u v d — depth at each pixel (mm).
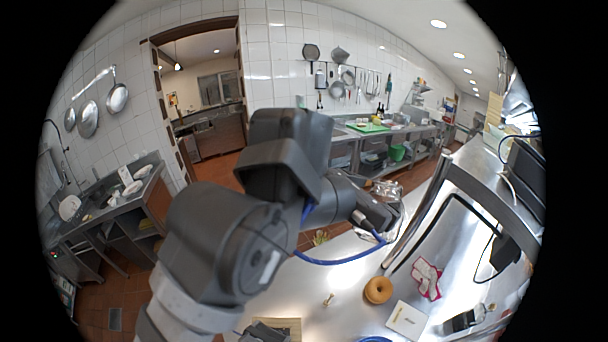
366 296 379
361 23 1191
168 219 71
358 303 376
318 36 1207
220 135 3096
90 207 722
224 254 54
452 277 337
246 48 1050
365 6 836
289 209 90
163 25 556
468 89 2565
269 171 99
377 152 2662
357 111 1984
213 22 785
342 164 2338
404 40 1481
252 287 67
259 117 94
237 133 3241
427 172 2436
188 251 60
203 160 3249
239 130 3224
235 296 56
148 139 1105
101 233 1090
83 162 689
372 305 361
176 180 1468
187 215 66
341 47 1360
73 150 528
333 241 578
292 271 492
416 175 2366
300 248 1476
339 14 1064
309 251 552
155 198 969
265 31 1001
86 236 566
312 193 100
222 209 65
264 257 72
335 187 151
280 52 1209
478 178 161
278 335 224
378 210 152
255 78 1261
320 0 877
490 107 394
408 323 274
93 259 789
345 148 1566
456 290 289
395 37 1417
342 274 466
